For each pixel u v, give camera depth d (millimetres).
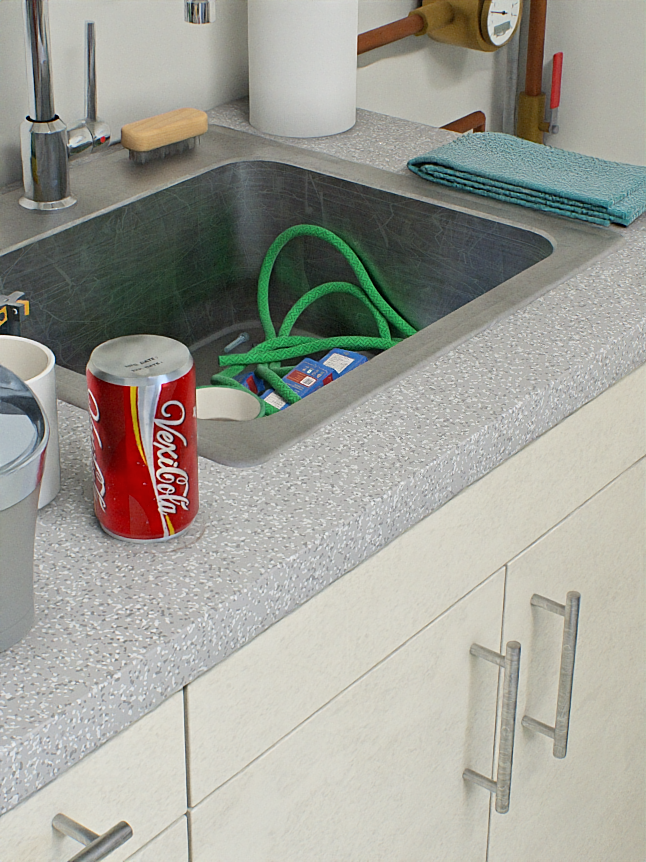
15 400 1046
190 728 1169
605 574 1642
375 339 1726
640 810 1908
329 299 1787
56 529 1156
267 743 1252
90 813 1107
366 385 1332
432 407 1311
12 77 1671
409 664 1386
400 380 1348
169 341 1134
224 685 1185
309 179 1755
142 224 1689
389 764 1410
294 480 1215
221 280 1802
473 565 1423
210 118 1883
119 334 1700
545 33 2326
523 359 1383
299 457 1243
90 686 1009
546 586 1546
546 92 2358
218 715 1190
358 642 1312
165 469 1117
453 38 2130
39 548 1136
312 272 1790
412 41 2178
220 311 1812
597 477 1564
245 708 1215
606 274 1530
